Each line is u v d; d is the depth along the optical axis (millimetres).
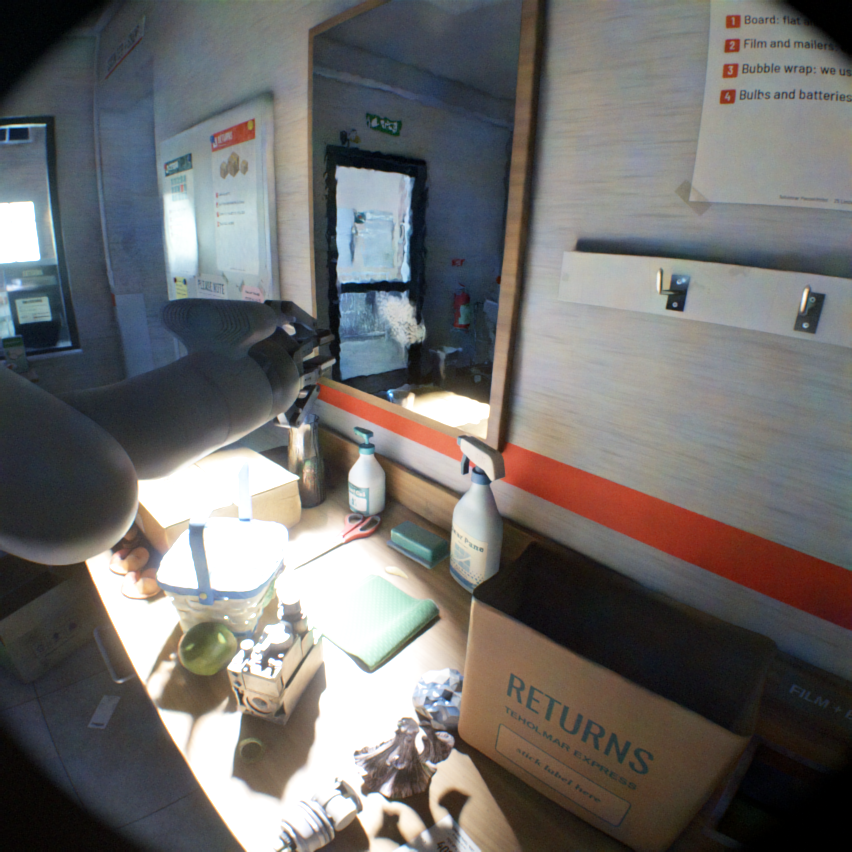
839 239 435
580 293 631
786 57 410
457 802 462
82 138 2271
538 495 790
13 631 1277
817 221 444
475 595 467
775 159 450
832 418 479
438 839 422
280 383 371
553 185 641
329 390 1169
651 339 601
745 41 431
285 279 1191
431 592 781
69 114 2178
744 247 501
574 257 625
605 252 615
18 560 1551
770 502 543
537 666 422
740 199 485
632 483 667
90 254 2499
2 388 167
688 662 457
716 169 493
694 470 601
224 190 1256
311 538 906
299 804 412
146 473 276
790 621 551
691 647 452
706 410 574
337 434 1173
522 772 478
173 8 1353
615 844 415
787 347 495
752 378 528
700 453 591
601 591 504
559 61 585
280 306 414
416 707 565
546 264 679
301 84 967
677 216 542
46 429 182
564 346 691
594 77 560
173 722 523
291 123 1024
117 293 2544
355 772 488
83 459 195
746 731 336
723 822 619
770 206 471
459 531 768
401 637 670
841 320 437
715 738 322
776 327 481
